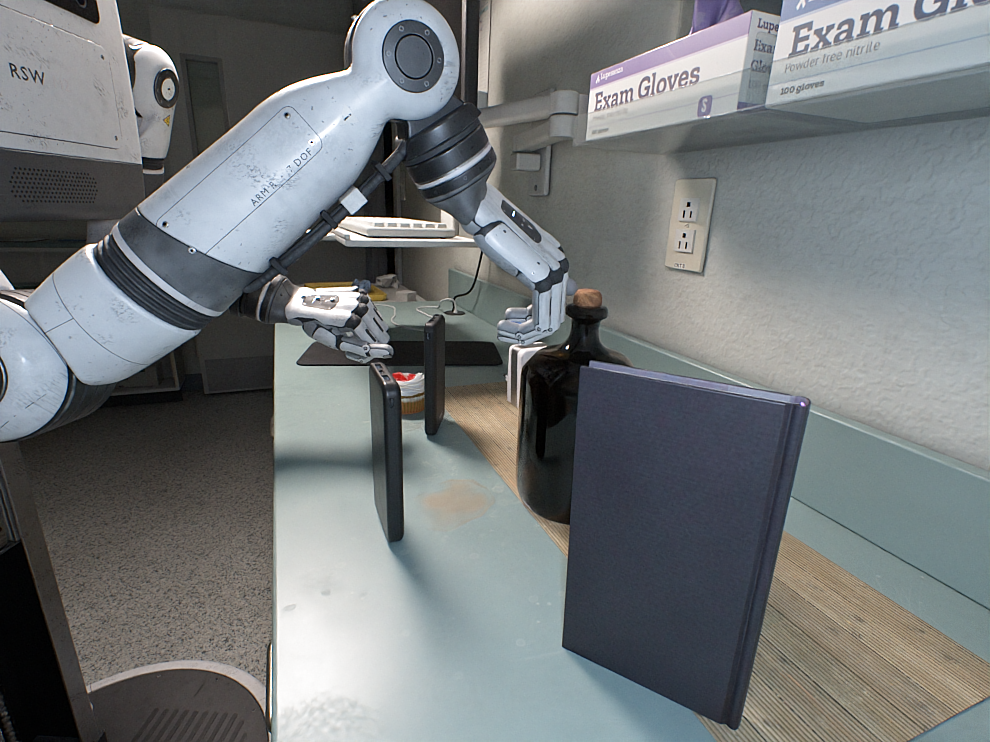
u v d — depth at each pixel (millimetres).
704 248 651
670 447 269
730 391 258
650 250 751
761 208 574
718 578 274
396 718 296
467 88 742
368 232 782
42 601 735
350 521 478
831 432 500
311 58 2814
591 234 890
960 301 412
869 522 473
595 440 292
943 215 417
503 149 1197
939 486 419
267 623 1457
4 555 736
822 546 467
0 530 676
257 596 1555
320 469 569
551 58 963
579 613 332
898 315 454
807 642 358
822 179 507
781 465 244
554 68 956
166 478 2188
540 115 800
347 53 314
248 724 907
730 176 609
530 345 754
